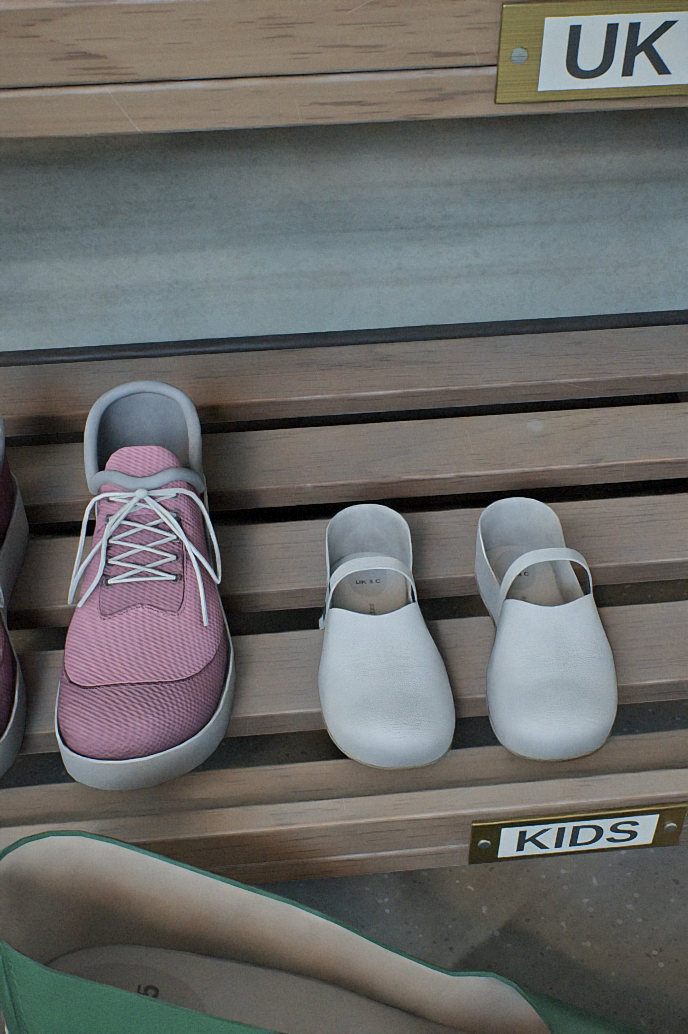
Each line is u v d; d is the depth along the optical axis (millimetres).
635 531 593
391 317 755
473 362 689
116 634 491
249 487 616
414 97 331
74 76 318
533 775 494
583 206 731
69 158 689
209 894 410
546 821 461
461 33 321
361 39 319
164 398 568
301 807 457
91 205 703
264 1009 414
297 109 330
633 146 716
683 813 466
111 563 498
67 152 687
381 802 459
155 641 489
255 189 707
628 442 640
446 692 501
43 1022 360
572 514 601
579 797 460
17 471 625
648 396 783
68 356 733
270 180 706
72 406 662
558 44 323
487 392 677
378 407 677
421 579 571
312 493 621
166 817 455
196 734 482
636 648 541
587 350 697
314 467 627
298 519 801
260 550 584
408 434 645
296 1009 420
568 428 648
